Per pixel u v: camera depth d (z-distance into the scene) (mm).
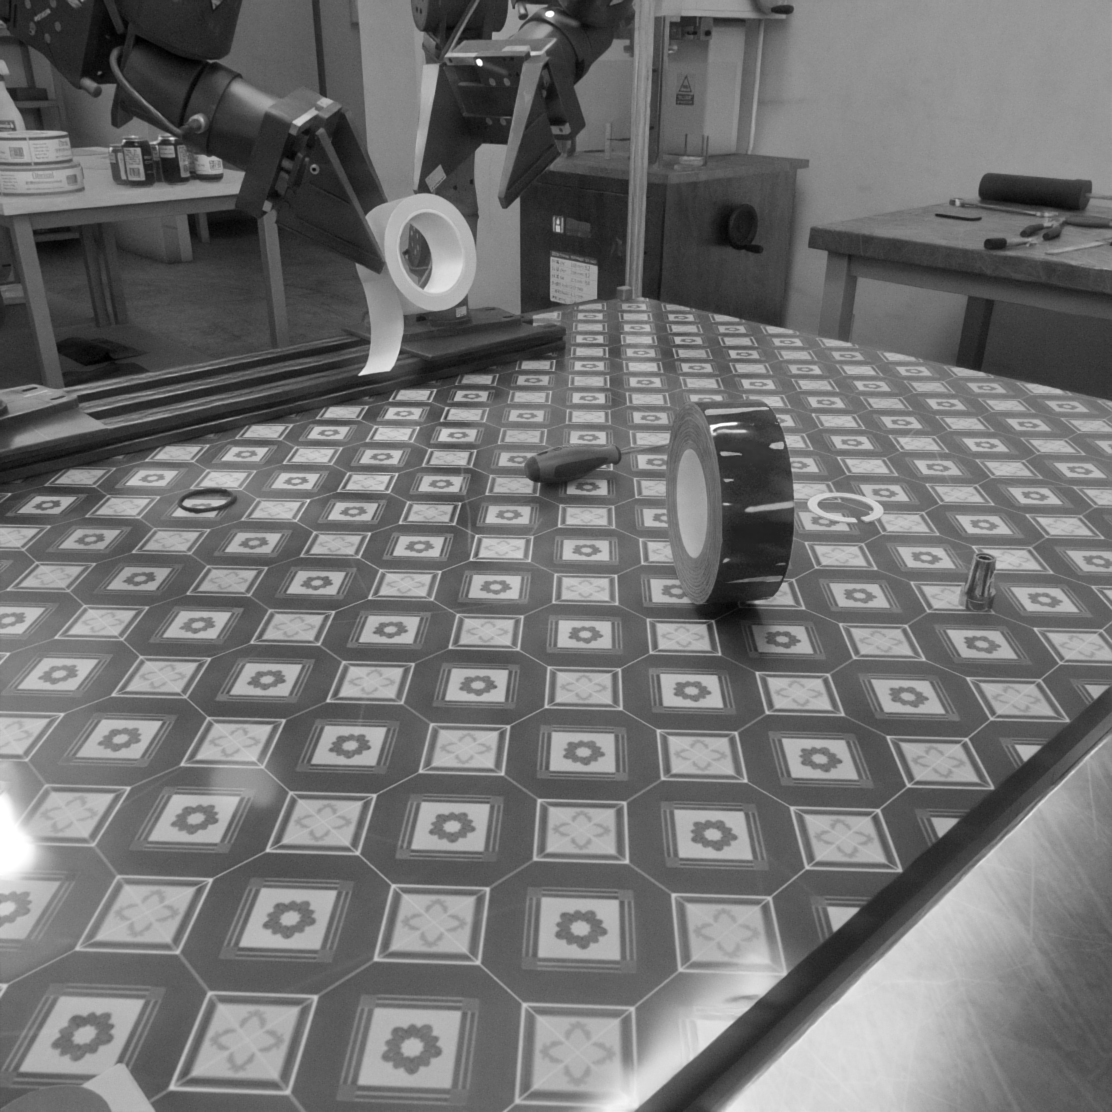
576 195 2583
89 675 665
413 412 1140
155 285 5256
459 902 491
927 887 579
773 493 671
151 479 962
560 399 1184
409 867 512
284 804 554
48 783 568
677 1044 422
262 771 579
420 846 525
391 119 3951
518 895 496
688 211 2458
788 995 464
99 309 3781
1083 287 1637
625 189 2471
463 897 494
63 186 2433
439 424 1104
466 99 835
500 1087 405
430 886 501
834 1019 306
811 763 588
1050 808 391
